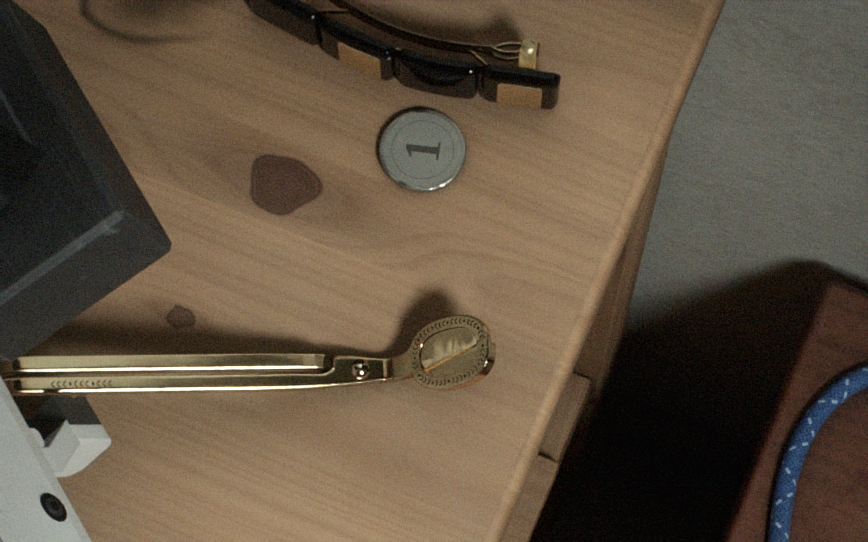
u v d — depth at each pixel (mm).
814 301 979
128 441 623
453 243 634
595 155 638
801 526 954
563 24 646
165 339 629
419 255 633
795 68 825
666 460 1440
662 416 1365
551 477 1117
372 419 624
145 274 632
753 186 957
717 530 1372
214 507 620
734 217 1002
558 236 634
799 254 1013
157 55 644
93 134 482
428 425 624
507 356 628
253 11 642
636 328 1226
